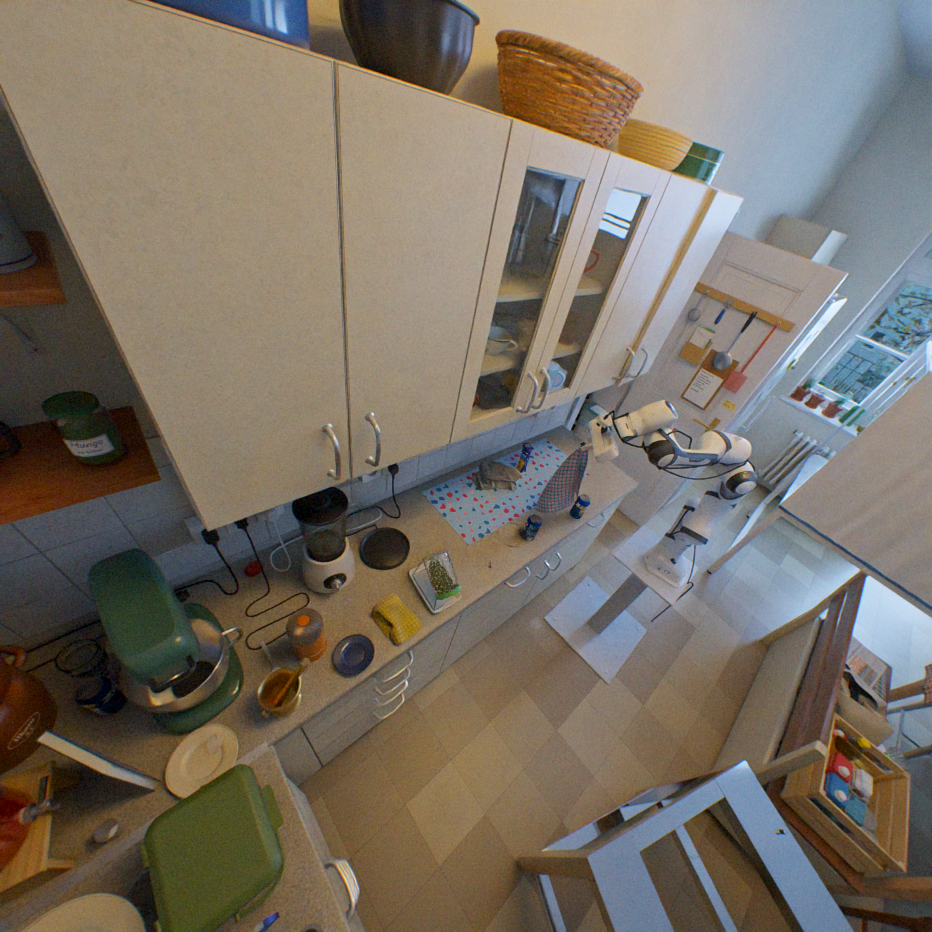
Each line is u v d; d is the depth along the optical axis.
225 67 0.374
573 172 0.746
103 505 0.875
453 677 1.975
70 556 0.897
